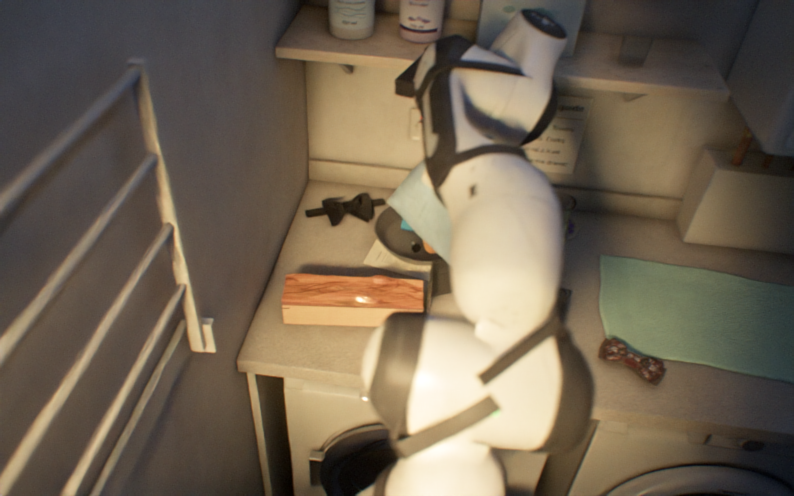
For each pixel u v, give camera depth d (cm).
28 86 53.7
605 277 145.3
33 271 57.3
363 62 123.7
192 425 103.6
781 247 154.8
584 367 58.4
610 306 138.2
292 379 137.0
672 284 144.9
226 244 109.7
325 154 167.1
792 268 151.9
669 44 134.6
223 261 109.2
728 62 138.9
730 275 147.7
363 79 152.3
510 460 146.6
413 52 125.2
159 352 87.1
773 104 118.0
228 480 128.4
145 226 78.4
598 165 159.0
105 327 64.1
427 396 56.3
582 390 57.2
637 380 123.8
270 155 130.7
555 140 155.8
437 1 123.3
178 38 81.3
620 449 138.7
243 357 123.4
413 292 129.9
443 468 57.8
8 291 54.3
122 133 70.1
